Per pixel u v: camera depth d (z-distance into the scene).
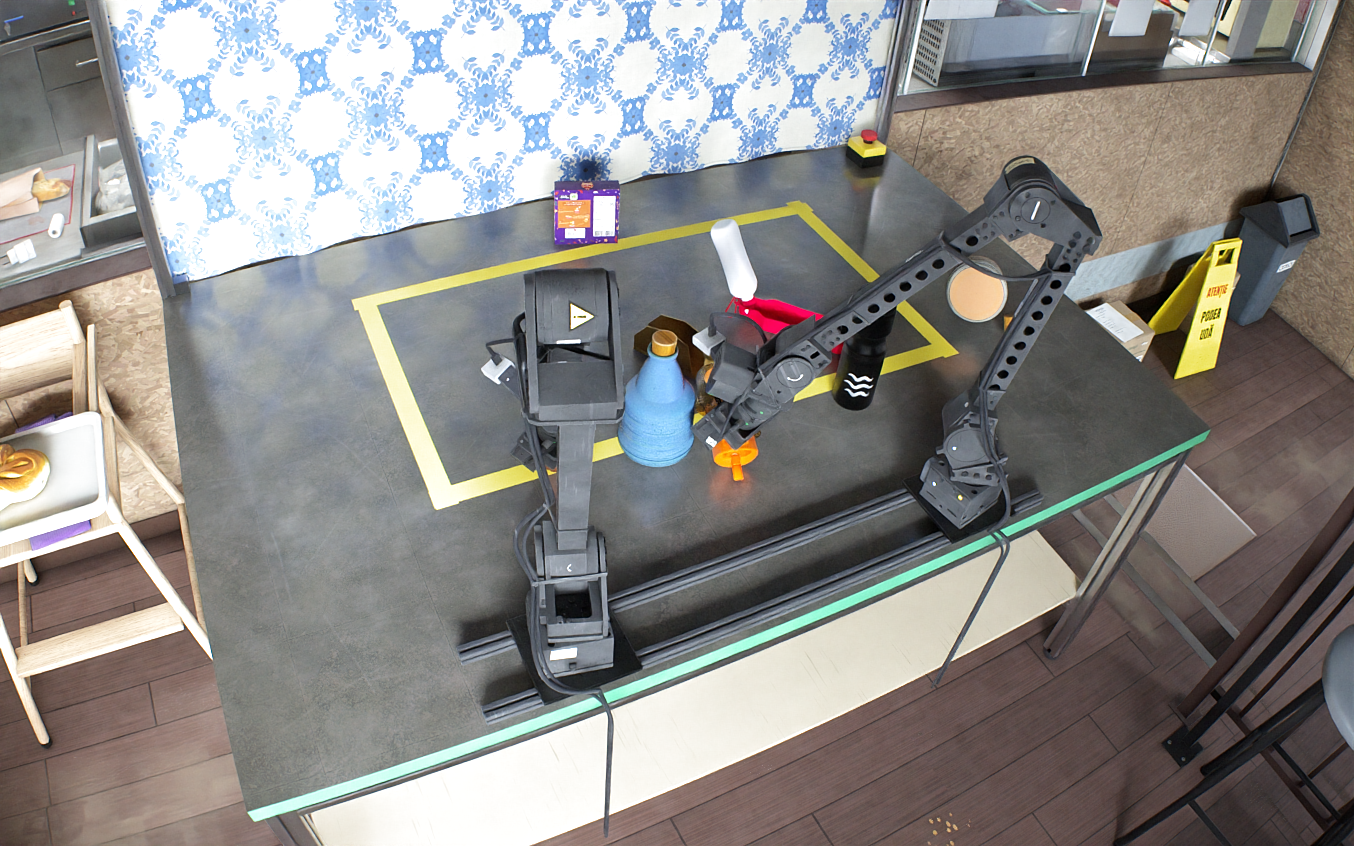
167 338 1.667
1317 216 3.783
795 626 1.339
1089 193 3.262
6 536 1.340
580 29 1.844
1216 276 3.479
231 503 1.397
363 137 1.784
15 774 1.767
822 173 2.241
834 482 1.516
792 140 2.296
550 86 1.902
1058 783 1.969
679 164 2.178
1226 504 3.176
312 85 1.669
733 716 1.823
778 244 2.000
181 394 1.562
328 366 1.638
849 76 2.223
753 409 1.378
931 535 1.420
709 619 1.313
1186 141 3.356
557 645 1.161
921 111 2.606
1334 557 3.012
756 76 2.106
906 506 1.487
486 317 1.761
